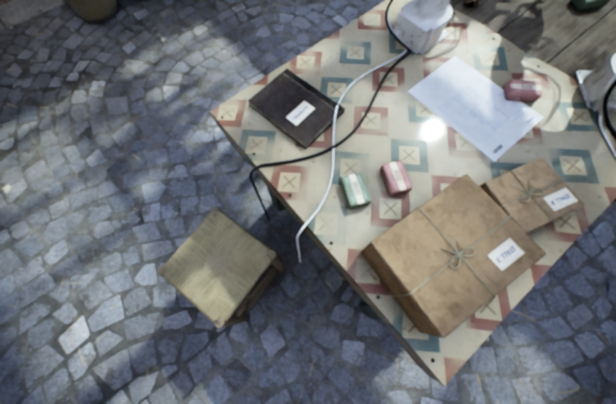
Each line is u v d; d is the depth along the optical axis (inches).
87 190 61.70
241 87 71.22
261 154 28.66
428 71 32.14
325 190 27.02
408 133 29.13
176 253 38.72
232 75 72.83
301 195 26.89
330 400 46.37
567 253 54.12
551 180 24.30
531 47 33.08
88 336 51.01
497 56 32.68
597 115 29.31
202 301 36.34
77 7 75.52
